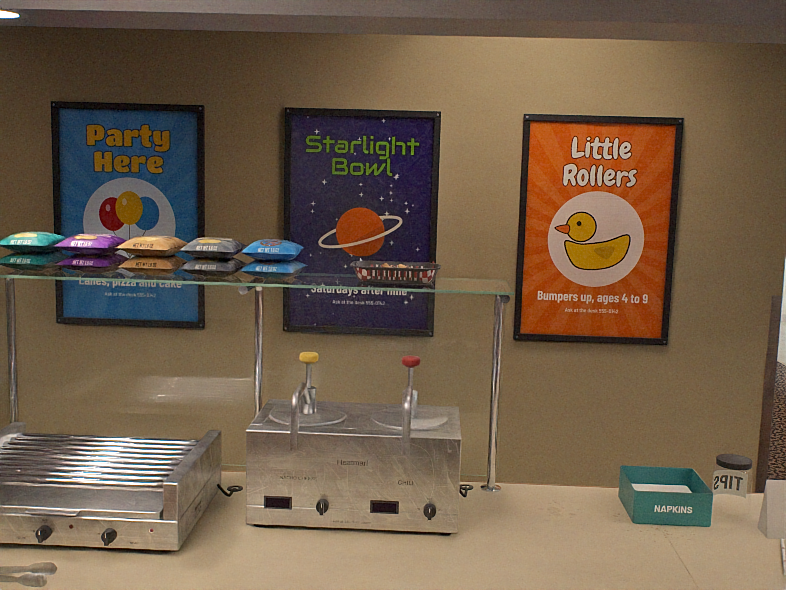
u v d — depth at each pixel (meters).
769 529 2.289
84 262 2.362
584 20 2.160
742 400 3.969
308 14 2.186
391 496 2.226
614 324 3.936
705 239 3.878
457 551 2.157
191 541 2.171
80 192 3.958
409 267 2.438
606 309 3.929
